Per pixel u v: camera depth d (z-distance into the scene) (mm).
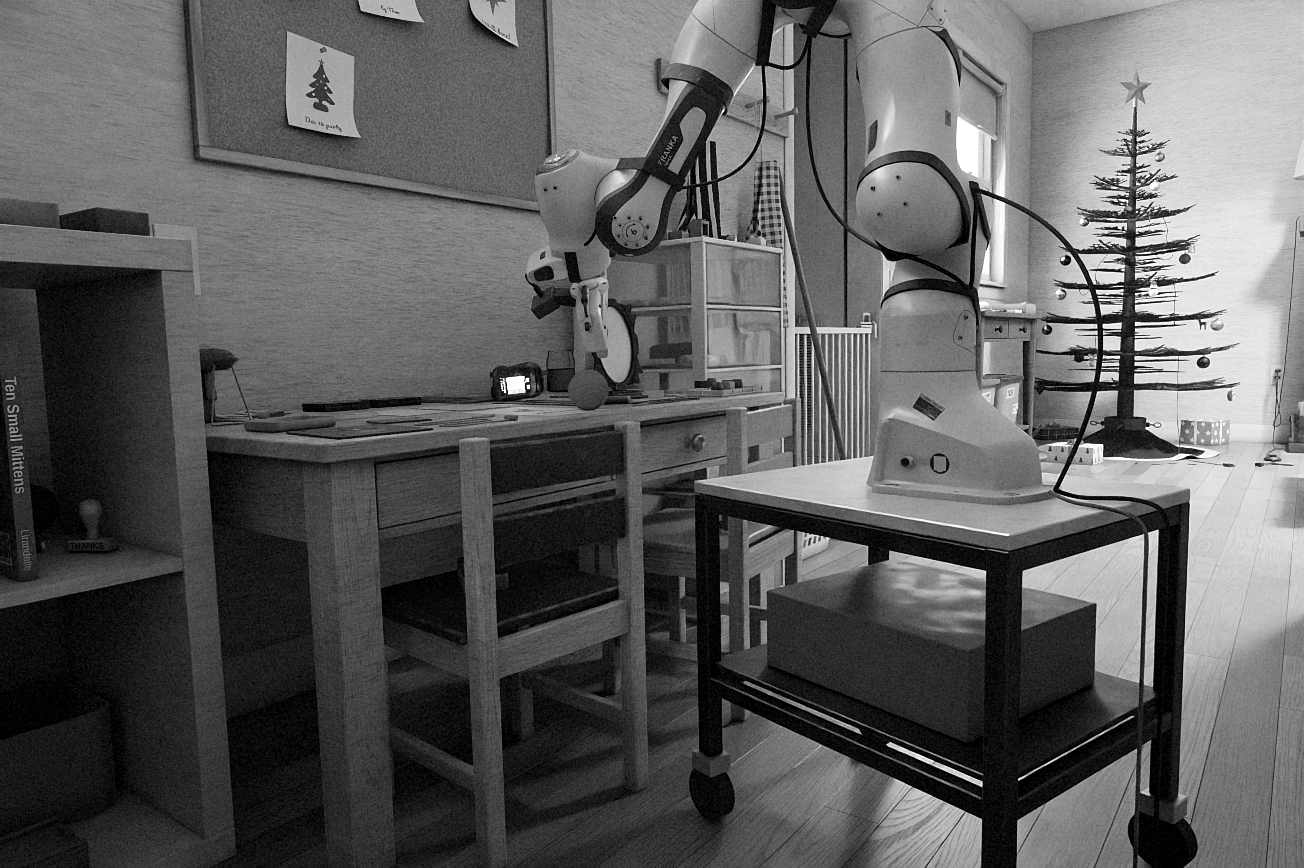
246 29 1520
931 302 1014
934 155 947
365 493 1041
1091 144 5515
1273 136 4963
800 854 1103
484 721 1055
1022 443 981
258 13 1536
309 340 1657
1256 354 5105
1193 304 5269
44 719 1272
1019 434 992
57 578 976
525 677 1426
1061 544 851
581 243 1308
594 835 1157
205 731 1093
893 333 1040
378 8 1720
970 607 1048
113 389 1135
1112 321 4849
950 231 987
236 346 1544
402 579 1852
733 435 1451
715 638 1164
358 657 1042
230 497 1185
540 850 1125
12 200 922
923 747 909
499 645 1072
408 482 1112
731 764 1344
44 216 945
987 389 3981
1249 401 5147
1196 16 5126
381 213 1772
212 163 1497
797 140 4021
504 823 1085
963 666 908
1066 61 5555
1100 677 1085
